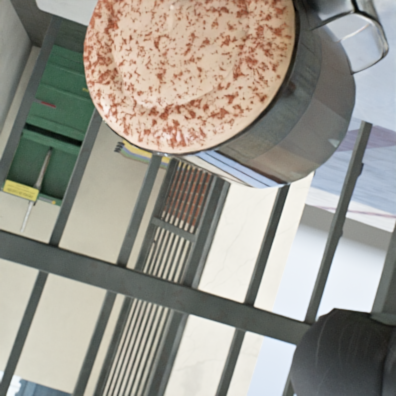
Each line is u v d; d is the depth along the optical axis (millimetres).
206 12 286
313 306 1339
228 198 3787
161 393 3665
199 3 288
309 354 93
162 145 287
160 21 291
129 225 1274
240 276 3750
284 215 3811
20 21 6610
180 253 4110
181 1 289
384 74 440
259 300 3748
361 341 91
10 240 1215
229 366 1295
